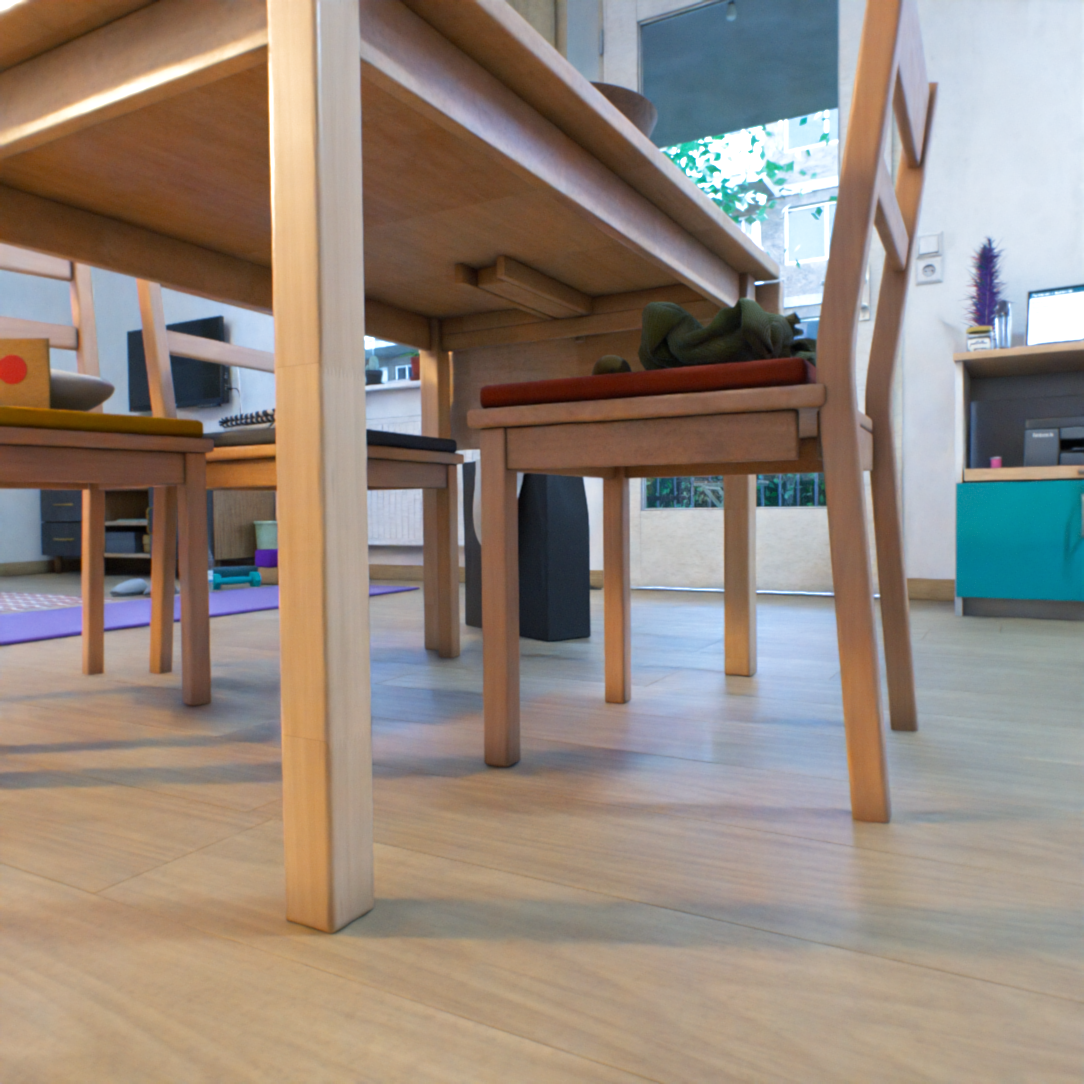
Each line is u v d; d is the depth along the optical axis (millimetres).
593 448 971
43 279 4636
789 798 909
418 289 1638
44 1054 491
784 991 546
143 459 1319
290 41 618
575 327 1732
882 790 833
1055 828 816
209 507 3908
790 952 594
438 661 1767
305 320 619
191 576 1372
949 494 2784
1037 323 2536
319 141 611
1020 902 665
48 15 728
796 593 3035
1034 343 2525
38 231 1137
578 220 1259
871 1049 487
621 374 951
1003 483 2315
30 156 1013
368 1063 480
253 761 1068
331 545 622
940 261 2768
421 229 1291
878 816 835
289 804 641
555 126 946
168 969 581
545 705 1357
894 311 1166
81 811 894
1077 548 2237
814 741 1130
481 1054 486
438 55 758
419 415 3684
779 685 1489
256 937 624
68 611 2693
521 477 2059
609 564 1360
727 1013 523
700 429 914
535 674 1615
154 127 941
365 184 1111
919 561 2833
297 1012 529
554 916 651
